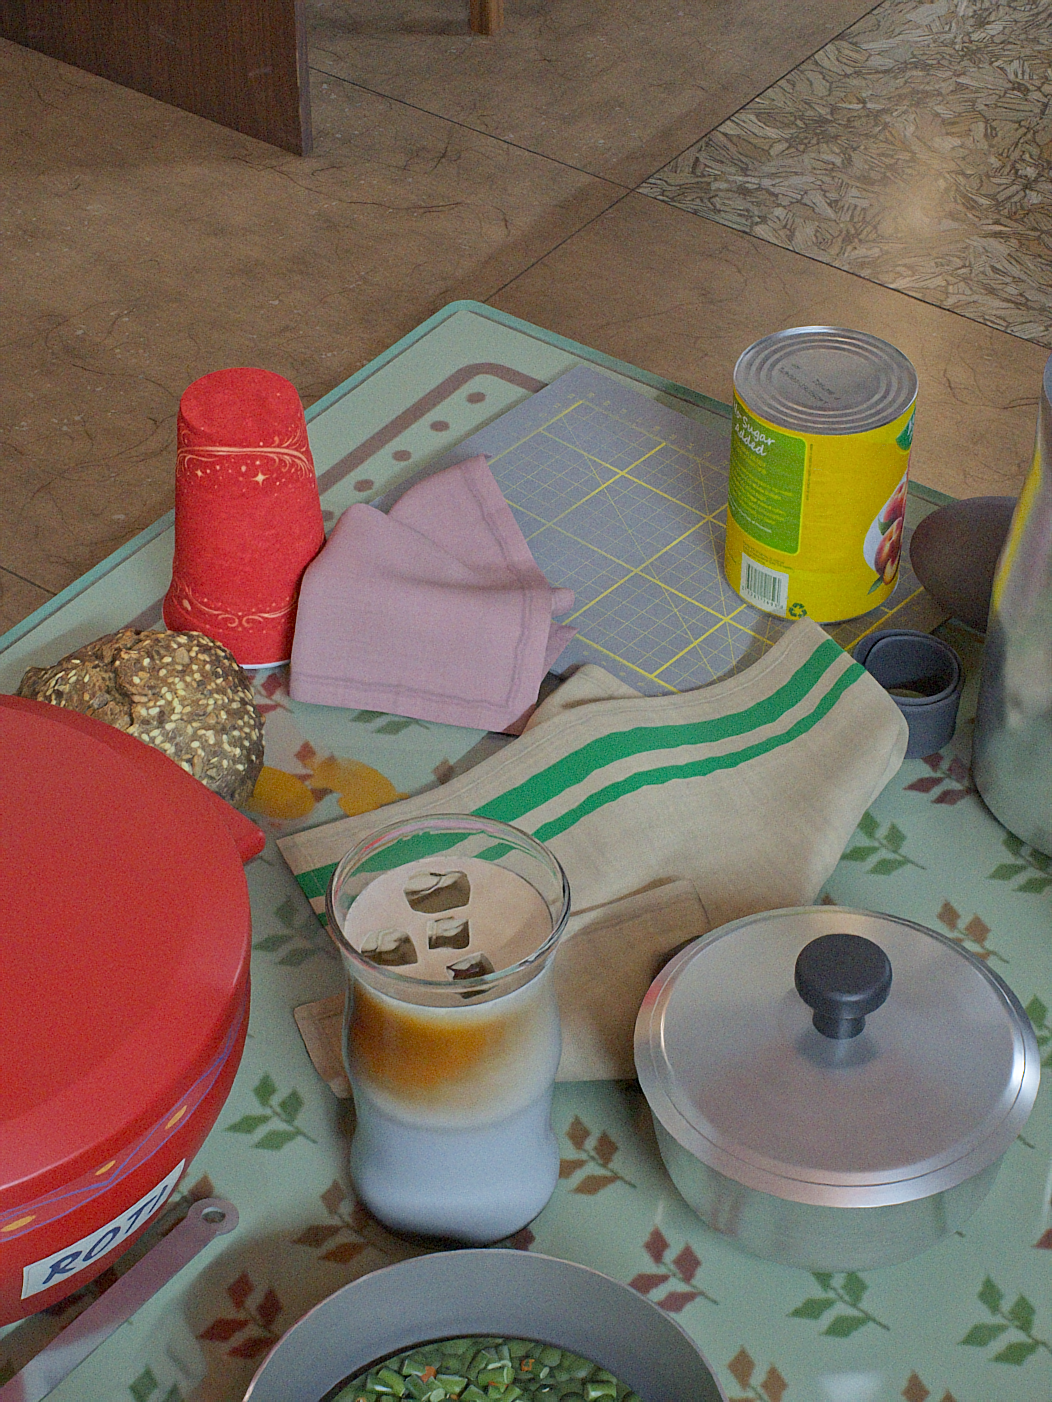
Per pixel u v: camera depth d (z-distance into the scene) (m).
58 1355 0.994
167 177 3.016
